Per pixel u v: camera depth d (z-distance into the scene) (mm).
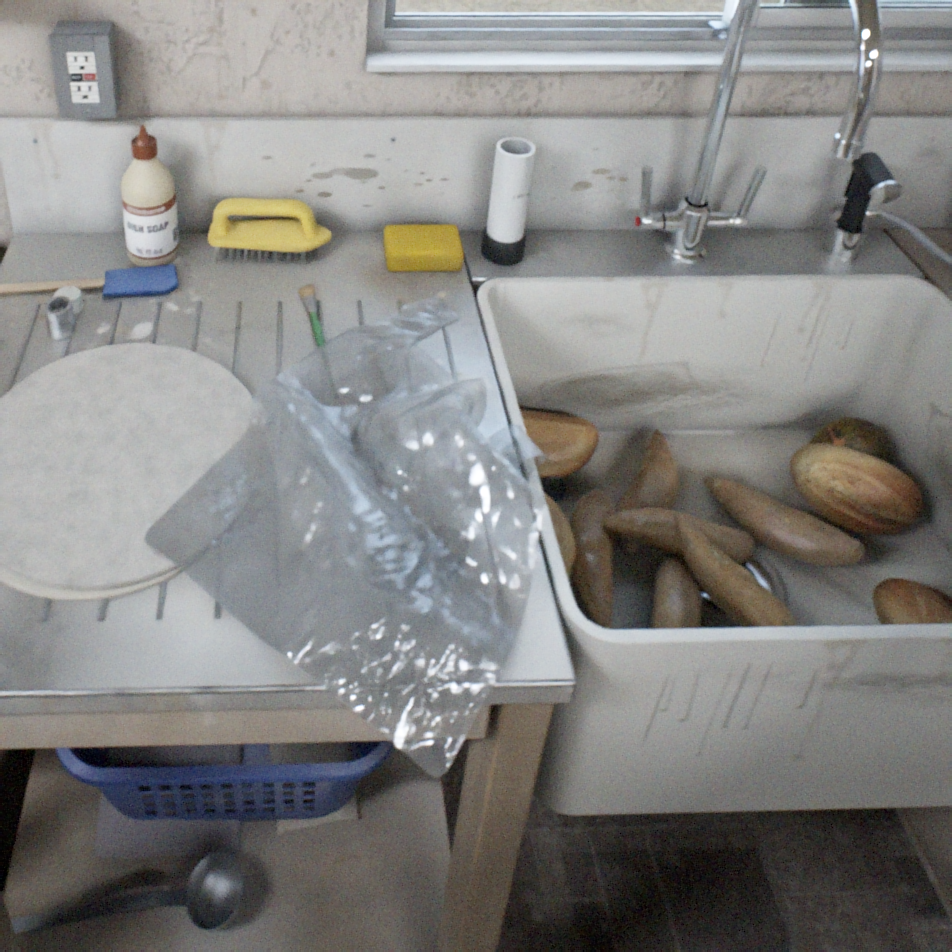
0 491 898
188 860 1241
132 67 1185
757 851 1407
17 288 1170
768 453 1302
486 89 1213
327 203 1274
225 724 797
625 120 1224
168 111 1217
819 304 1225
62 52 1122
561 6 4435
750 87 1222
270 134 1220
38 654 772
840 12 1214
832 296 1219
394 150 1236
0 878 1367
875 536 1187
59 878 1222
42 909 1193
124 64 1183
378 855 1248
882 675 814
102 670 761
